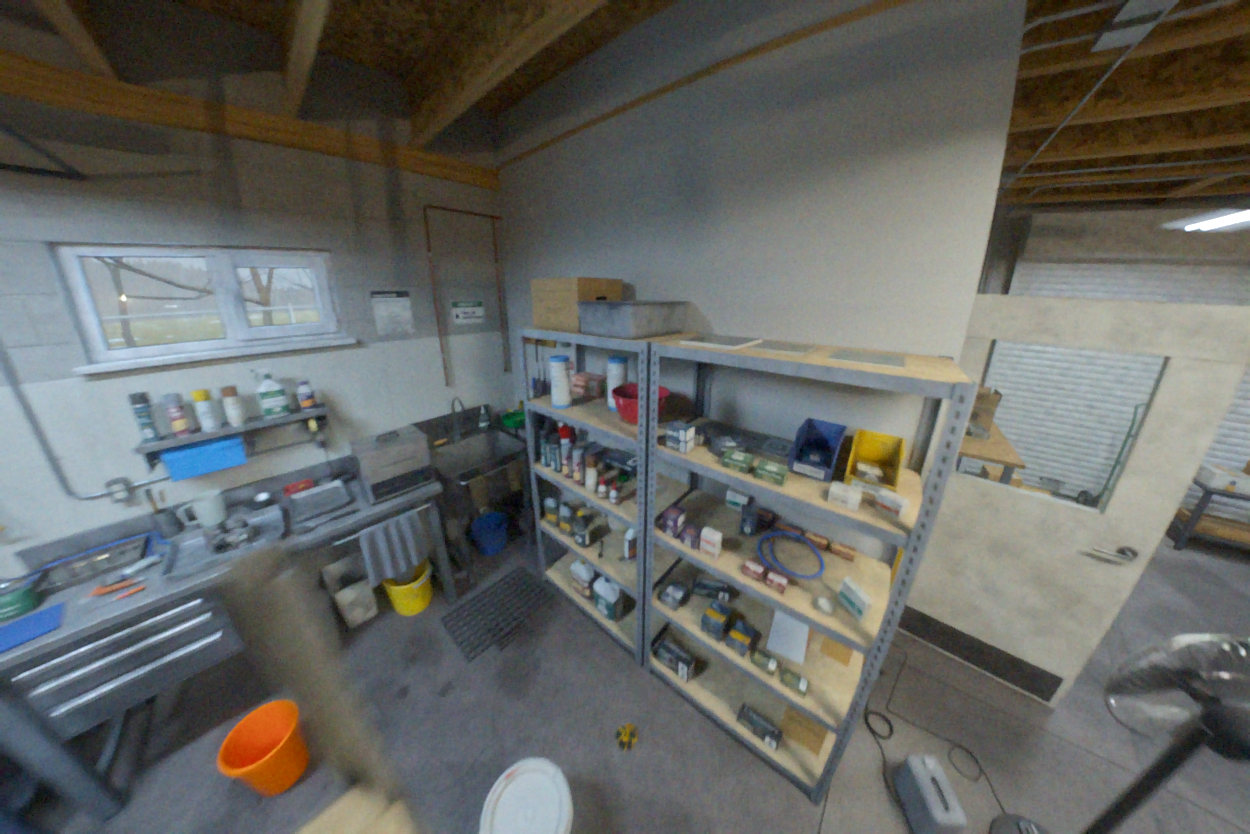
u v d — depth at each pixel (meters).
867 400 1.197
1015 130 1.521
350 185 1.748
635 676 1.668
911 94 0.933
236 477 1.578
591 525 2.088
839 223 1.137
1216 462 2.410
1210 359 0.960
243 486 1.582
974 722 1.390
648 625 1.589
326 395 1.843
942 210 0.954
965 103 0.862
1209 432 0.985
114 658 0.941
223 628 1.204
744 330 1.445
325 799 1.114
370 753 0.241
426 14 1.366
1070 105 1.369
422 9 1.335
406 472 1.736
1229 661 0.654
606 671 1.691
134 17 1.039
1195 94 1.128
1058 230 2.682
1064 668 1.354
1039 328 1.272
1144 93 1.213
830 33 1.019
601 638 1.870
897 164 0.997
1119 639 1.687
